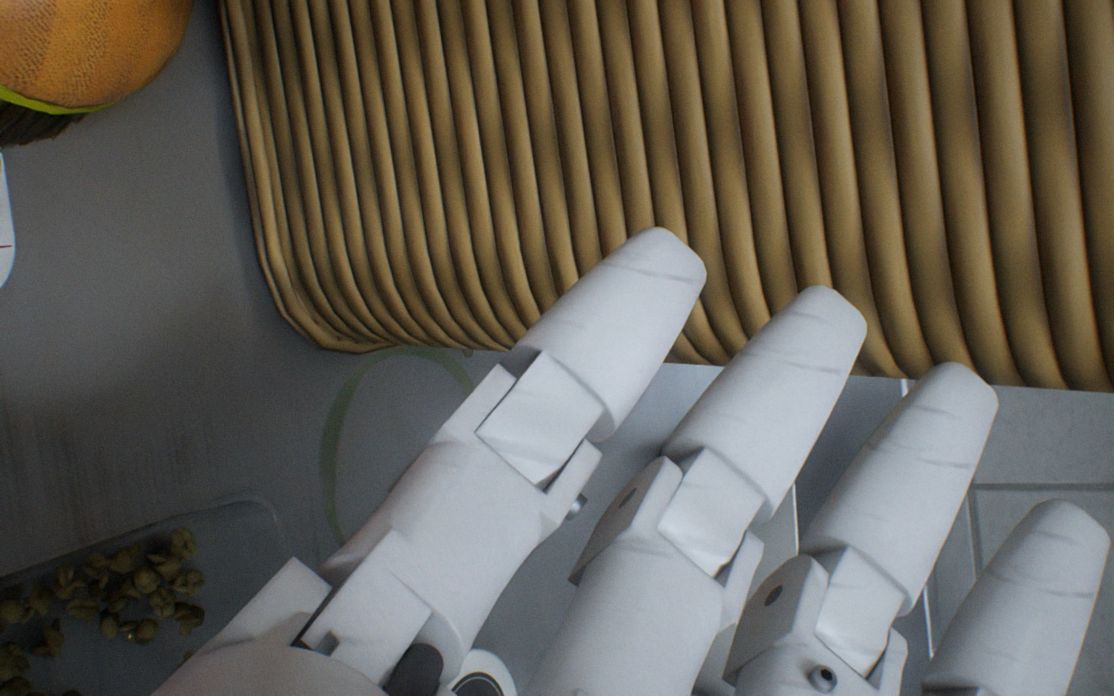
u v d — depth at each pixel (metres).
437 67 0.245
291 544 0.297
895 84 0.182
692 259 0.122
